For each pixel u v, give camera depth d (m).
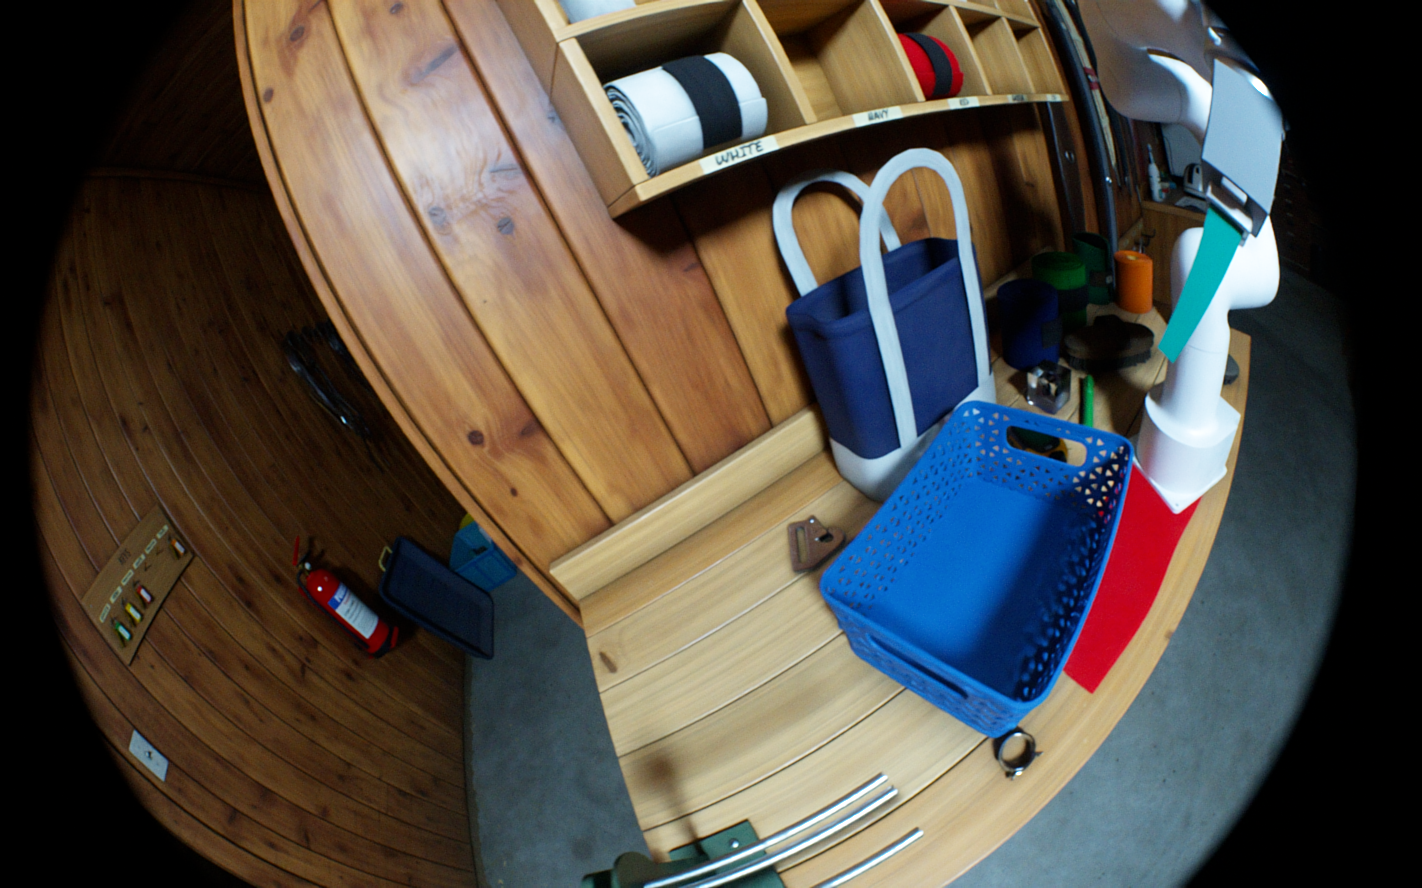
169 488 0.542
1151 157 0.693
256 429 1.087
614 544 0.558
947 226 0.580
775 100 0.323
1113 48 0.120
